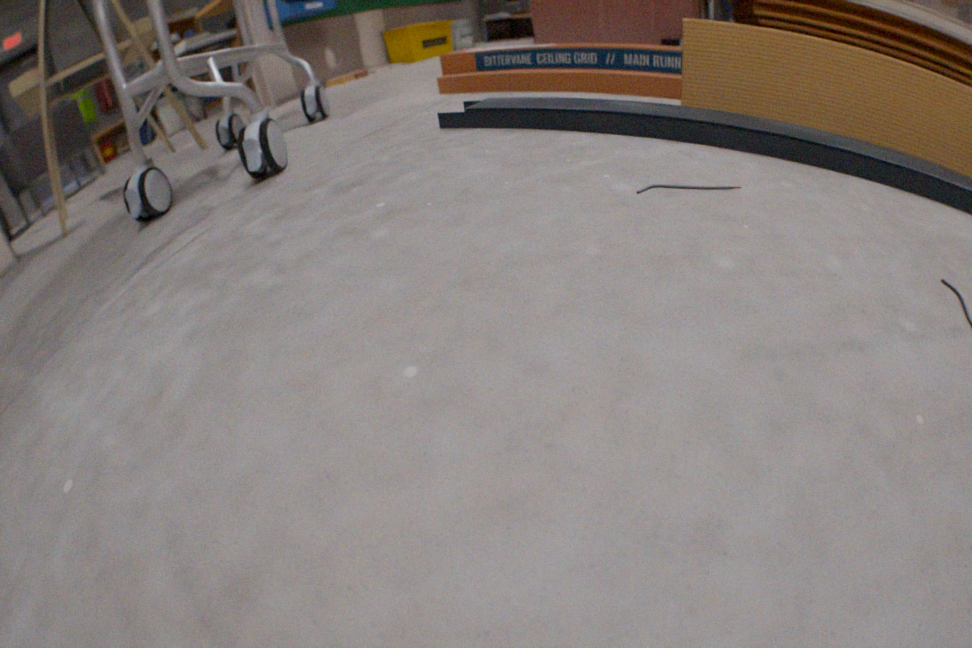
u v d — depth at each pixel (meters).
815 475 0.157
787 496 0.153
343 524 0.176
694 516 0.159
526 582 0.149
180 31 4.234
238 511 0.182
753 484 0.163
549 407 0.220
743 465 0.172
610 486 0.179
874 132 0.466
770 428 0.184
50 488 0.181
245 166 0.624
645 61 0.801
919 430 0.152
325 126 0.971
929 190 0.359
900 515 0.123
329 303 0.324
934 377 0.174
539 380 0.236
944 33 0.435
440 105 0.920
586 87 0.863
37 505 0.166
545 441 0.204
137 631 0.117
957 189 0.326
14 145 1.371
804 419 0.183
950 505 0.112
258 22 1.574
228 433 0.226
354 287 0.337
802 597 0.115
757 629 0.111
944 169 0.376
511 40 3.170
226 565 0.156
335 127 0.927
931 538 0.106
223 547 0.164
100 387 0.272
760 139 0.476
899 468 0.142
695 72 0.586
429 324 0.288
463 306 0.299
